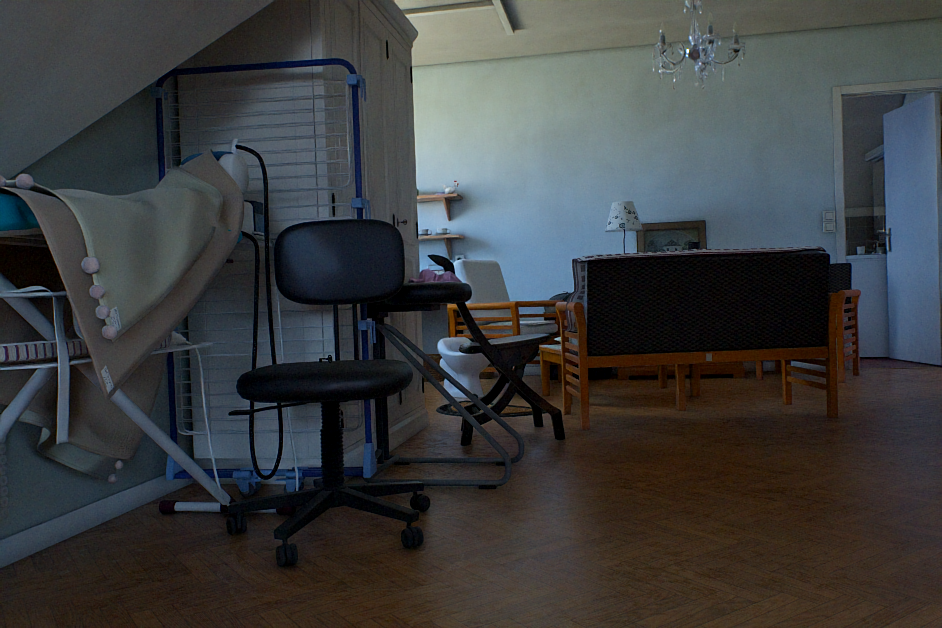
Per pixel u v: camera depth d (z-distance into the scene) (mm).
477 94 6325
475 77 6324
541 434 3618
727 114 5975
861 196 7657
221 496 2207
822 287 3719
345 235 2378
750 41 5931
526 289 6293
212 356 2645
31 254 1956
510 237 6306
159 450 2692
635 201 6118
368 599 1692
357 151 2591
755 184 5951
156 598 1743
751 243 5968
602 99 6144
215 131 2828
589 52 6153
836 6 5375
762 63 5919
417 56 6145
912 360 6228
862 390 4711
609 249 6164
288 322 2796
